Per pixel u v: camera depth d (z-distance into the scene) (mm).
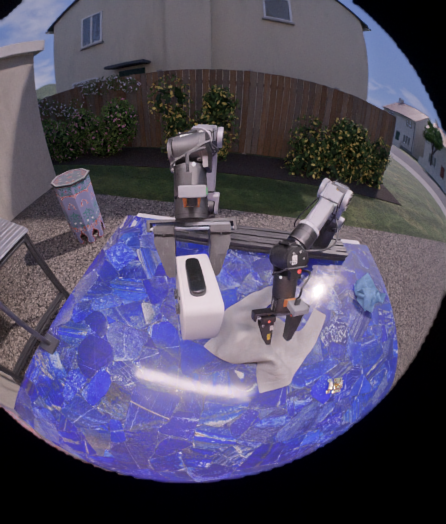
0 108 1586
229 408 318
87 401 307
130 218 972
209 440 237
